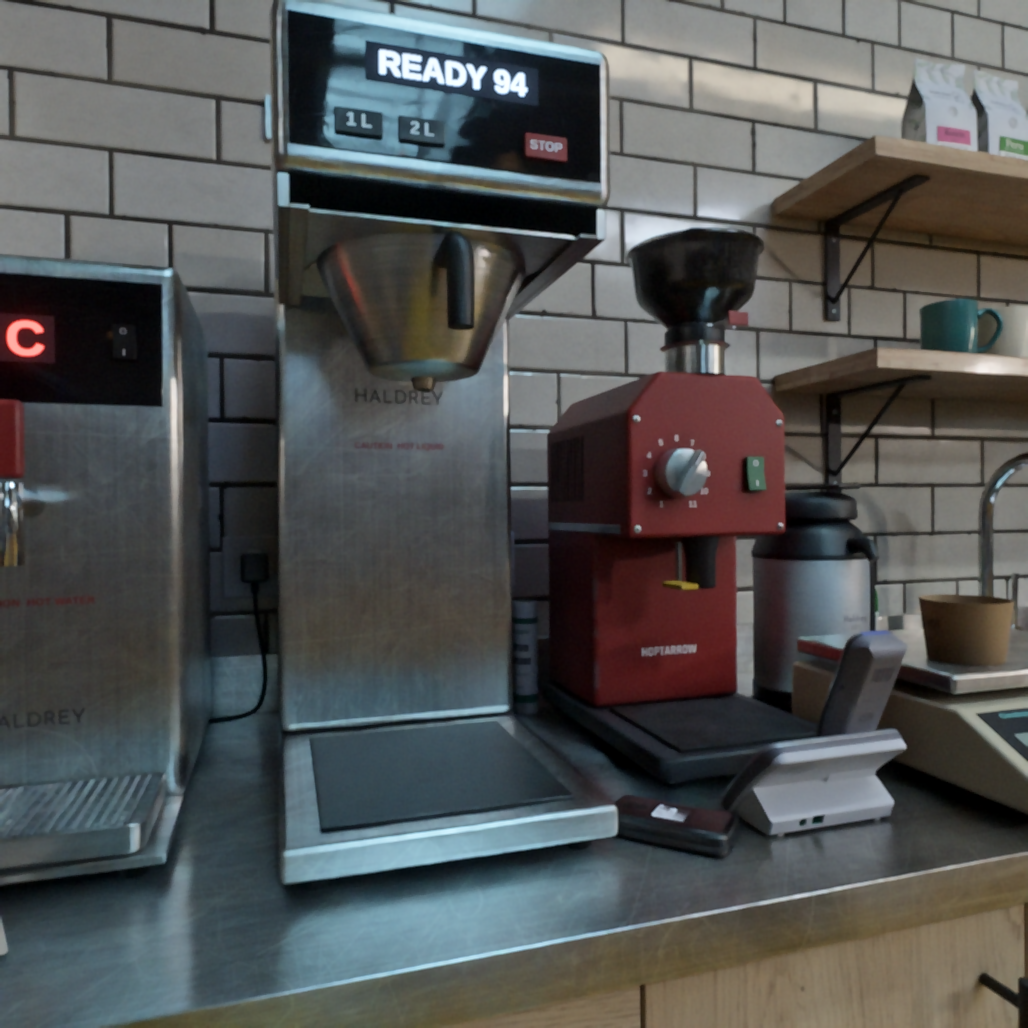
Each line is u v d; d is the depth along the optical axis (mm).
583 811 591
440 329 629
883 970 581
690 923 509
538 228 644
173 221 1012
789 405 1298
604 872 571
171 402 678
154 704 673
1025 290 1455
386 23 543
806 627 1014
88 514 657
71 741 654
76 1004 424
